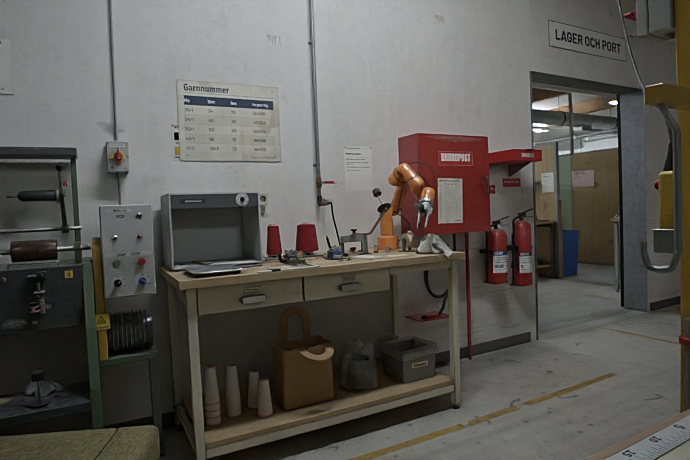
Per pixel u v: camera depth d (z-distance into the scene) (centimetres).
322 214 297.0
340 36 301.0
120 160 234.1
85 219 235.2
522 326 382.7
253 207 248.7
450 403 272.4
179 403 250.1
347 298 306.3
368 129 311.7
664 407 251.4
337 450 224.0
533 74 390.7
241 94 271.1
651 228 468.7
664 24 111.6
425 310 336.0
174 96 254.4
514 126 375.0
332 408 231.9
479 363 339.1
